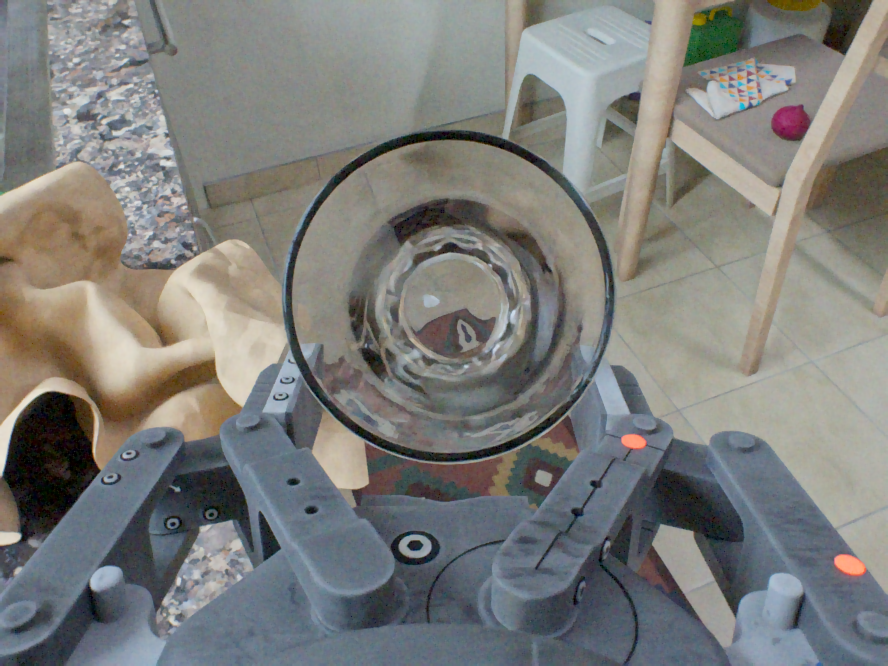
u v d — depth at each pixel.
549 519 0.124
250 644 0.108
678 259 1.842
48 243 0.432
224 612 0.114
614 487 0.132
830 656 0.110
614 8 1.827
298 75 1.913
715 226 1.924
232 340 0.382
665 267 1.824
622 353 1.638
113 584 0.118
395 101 2.065
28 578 0.119
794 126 1.333
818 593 0.116
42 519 0.372
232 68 1.839
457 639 0.076
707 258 1.840
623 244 1.731
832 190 2.007
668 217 1.958
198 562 0.353
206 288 0.404
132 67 0.703
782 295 1.741
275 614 0.113
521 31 1.958
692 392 1.556
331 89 1.972
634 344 1.655
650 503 0.158
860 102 1.447
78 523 0.131
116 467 0.146
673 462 0.156
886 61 1.621
